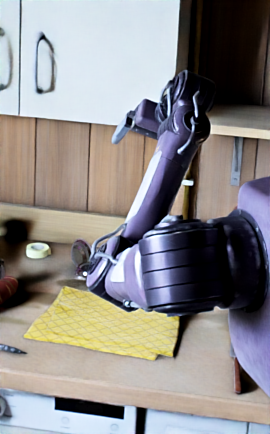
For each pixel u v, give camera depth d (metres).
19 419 2.065
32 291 2.297
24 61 2.218
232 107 2.362
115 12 2.150
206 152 2.457
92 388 1.932
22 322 2.150
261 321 1.160
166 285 1.116
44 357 2.014
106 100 2.215
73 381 1.934
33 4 2.174
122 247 1.416
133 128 1.723
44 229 2.568
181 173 1.538
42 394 2.037
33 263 2.444
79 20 2.168
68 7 2.164
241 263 1.131
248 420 1.898
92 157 2.510
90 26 2.169
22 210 2.562
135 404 1.927
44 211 2.552
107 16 2.156
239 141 2.429
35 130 2.514
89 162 2.518
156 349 2.049
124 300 1.381
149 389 1.919
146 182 1.522
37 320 2.150
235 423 2.008
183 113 1.577
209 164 2.465
